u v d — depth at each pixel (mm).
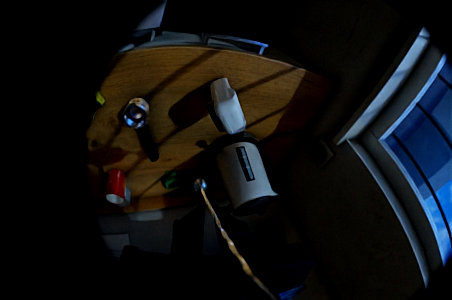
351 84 411
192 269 59
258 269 77
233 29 777
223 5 584
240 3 616
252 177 398
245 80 323
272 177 842
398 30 220
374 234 385
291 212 756
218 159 432
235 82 316
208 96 312
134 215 413
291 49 613
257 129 483
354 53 371
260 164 450
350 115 437
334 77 459
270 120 474
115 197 288
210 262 80
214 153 453
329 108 502
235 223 116
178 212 531
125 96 188
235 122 260
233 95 238
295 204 722
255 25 811
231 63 272
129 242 329
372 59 328
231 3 592
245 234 114
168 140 348
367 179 410
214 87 260
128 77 164
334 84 447
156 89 228
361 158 428
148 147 292
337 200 513
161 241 419
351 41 365
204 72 260
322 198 574
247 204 364
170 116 298
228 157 418
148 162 361
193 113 328
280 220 711
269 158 662
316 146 560
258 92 368
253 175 403
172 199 535
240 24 763
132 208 411
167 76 221
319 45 477
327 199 552
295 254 106
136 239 361
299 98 444
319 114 544
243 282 76
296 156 682
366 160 436
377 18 254
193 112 326
